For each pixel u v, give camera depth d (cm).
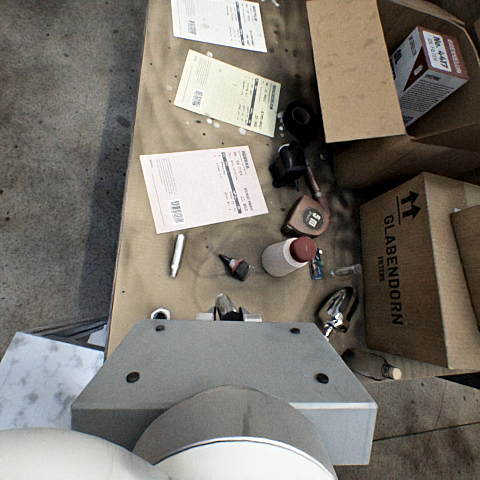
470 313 35.5
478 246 35.0
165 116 46.5
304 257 35.0
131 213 40.8
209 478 5.9
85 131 127.8
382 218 46.9
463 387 153.2
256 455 6.5
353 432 11.4
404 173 48.6
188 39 52.0
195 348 15.0
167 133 45.8
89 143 126.9
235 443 6.8
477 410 152.0
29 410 45.7
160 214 41.9
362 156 46.0
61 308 107.4
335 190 53.1
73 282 110.9
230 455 6.4
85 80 134.1
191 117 47.9
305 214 45.4
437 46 47.6
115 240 119.5
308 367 13.8
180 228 42.2
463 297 35.8
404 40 52.1
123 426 10.6
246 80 53.5
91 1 146.3
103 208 121.4
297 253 35.0
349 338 46.0
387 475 128.2
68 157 122.6
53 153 121.2
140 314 37.7
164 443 7.3
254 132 51.0
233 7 57.4
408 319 39.0
